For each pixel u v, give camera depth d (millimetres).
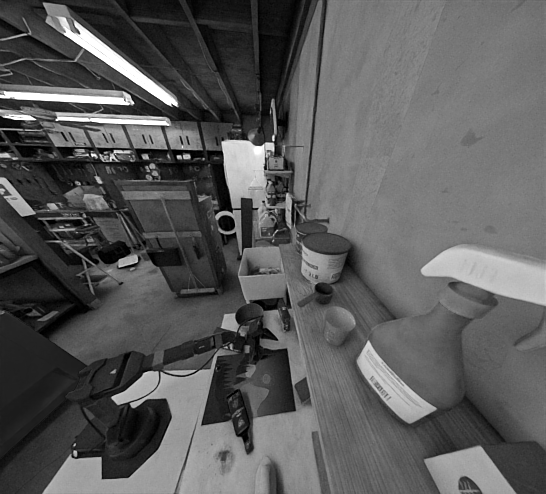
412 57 308
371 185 442
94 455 539
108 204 3008
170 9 938
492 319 216
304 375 688
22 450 1041
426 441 207
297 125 1283
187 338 1734
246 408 589
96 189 3177
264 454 497
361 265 508
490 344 219
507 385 205
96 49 1031
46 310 1753
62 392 1150
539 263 107
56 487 489
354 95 501
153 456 544
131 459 532
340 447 202
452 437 210
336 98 618
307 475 464
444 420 225
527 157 181
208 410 583
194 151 3412
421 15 287
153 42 1142
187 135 3032
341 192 615
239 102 2620
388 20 359
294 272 539
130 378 401
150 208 1593
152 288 2438
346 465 189
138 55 1498
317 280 483
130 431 531
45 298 1889
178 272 2050
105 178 2823
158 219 1660
